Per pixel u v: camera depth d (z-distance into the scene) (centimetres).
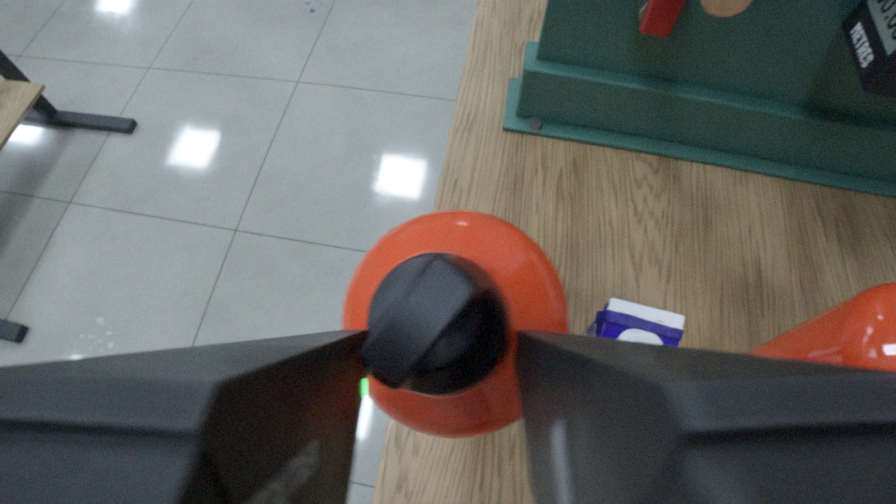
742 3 23.3
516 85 51.5
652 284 42.2
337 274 141.0
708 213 45.4
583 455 6.6
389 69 176.3
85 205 151.6
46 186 155.0
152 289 138.7
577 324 40.7
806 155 45.8
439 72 175.6
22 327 130.6
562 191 46.4
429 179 155.2
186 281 139.9
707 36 38.5
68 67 180.0
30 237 146.4
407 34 184.7
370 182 154.7
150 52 182.6
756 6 35.3
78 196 153.1
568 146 48.8
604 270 42.8
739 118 43.6
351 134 163.1
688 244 44.0
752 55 39.1
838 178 46.7
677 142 48.2
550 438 8.7
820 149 44.7
